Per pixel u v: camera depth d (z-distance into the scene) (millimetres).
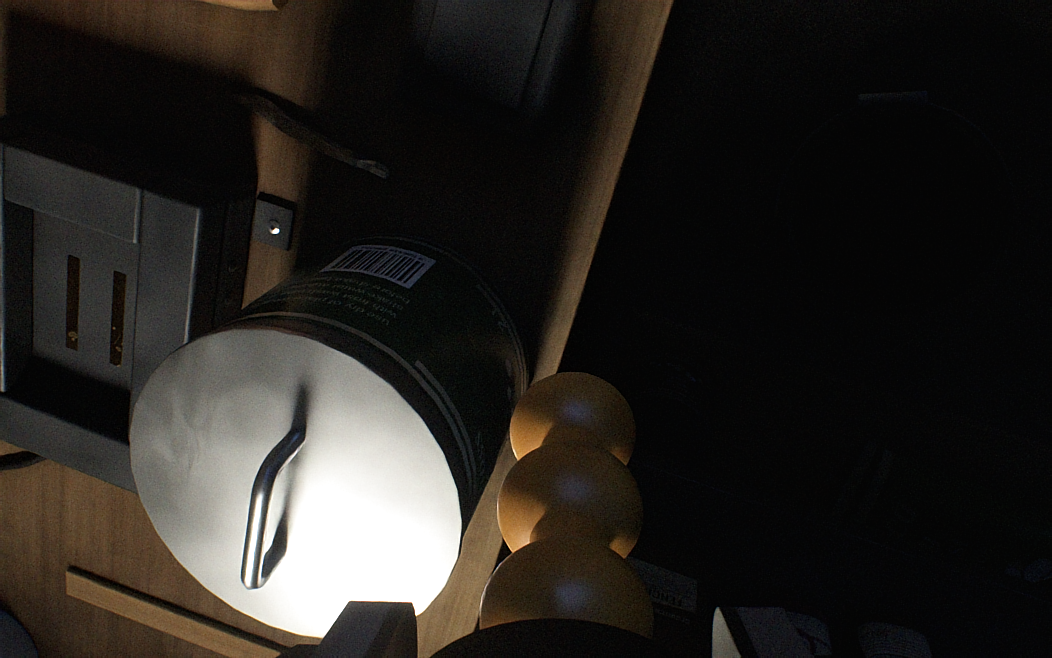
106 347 487
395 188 445
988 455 1222
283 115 438
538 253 440
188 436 351
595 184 419
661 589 850
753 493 906
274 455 319
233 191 440
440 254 434
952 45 1139
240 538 366
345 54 424
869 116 989
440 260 428
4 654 636
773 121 1233
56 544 614
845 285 1127
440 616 550
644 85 397
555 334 455
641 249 1353
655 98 1260
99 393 501
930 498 1176
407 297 380
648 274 1366
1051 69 1121
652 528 934
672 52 1230
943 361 1306
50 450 495
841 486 1235
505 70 359
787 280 1317
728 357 1260
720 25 1201
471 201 438
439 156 433
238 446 347
